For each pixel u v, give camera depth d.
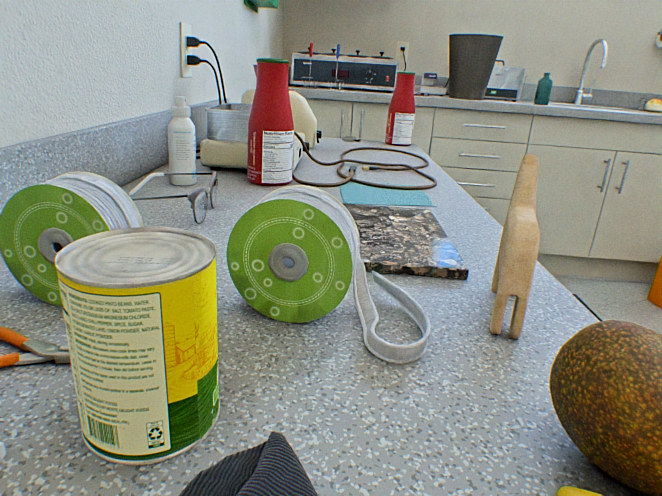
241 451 0.238
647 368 0.215
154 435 0.226
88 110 0.647
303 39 2.679
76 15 0.597
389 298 0.422
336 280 0.352
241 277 0.369
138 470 0.227
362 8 2.609
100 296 0.198
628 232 2.383
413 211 0.657
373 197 0.764
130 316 0.202
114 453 0.228
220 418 0.265
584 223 2.378
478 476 0.236
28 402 0.266
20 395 0.271
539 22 2.588
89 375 0.215
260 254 0.361
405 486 0.228
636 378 0.214
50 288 0.369
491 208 2.374
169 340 0.213
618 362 0.221
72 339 0.215
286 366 0.316
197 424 0.242
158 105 0.901
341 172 0.911
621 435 0.212
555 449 0.256
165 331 0.211
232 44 1.466
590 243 2.413
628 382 0.215
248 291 0.372
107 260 0.224
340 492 0.222
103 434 0.226
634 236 2.389
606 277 2.543
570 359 0.243
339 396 0.290
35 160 0.511
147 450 0.228
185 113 0.733
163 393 0.221
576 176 2.298
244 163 0.867
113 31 0.699
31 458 0.228
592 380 0.226
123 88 0.748
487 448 0.255
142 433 0.224
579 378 0.232
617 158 2.258
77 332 0.209
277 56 2.503
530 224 0.362
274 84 0.749
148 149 0.825
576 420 0.232
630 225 2.370
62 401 0.269
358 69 2.373
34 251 0.361
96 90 0.664
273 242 0.355
